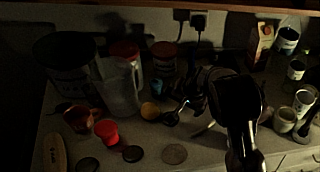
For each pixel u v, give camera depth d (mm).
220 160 840
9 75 888
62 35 774
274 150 920
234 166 386
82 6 789
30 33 800
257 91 358
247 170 385
